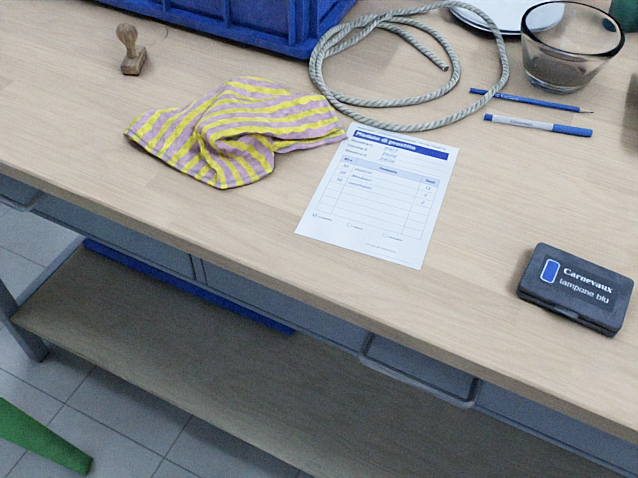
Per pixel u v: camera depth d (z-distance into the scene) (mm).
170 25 944
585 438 644
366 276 641
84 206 725
